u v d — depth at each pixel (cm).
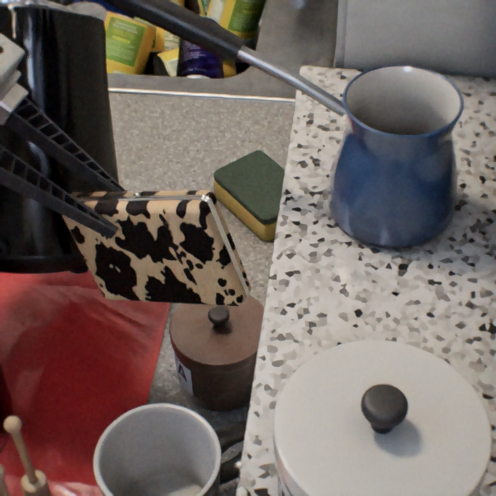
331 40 120.9
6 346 87.5
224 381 78.7
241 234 97.2
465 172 57.6
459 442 36.1
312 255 53.0
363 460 35.7
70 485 77.2
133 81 116.0
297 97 63.4
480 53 63.7
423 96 52.7
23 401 83.0
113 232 66.4
